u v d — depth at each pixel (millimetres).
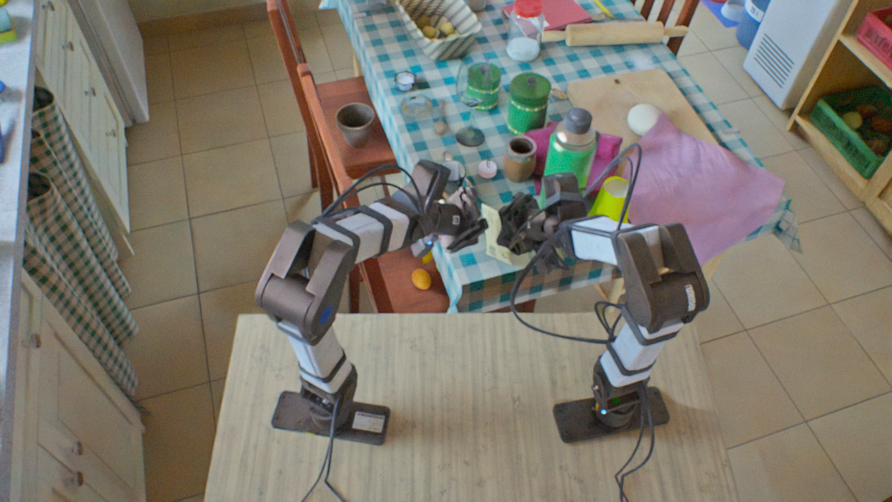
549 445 1187
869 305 2315
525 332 1321
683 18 1981
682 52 3127
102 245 1962
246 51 3033
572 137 1300
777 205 1574
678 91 1768
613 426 1188
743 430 2030
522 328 1327
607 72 1833
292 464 1152
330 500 1118
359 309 2244
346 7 2015
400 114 1708
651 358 1030
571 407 1220
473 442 1186
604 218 1101
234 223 2444
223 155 2644
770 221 1615
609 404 1147
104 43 2380
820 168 2704
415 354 1285
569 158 1318
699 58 3104
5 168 1387
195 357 2120
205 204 2493
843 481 1944
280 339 1296
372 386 1243
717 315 2272
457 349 1295
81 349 1562
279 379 1246
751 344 2209
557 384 1257
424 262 1777
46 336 1381
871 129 2683
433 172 1103
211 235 2408
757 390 2111
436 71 1813
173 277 2296
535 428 1205
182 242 2386
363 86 2227
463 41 1802
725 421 2046
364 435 1177
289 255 883
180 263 2332
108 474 1555
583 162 1329
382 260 1809
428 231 1111
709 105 1766
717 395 2097
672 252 922
